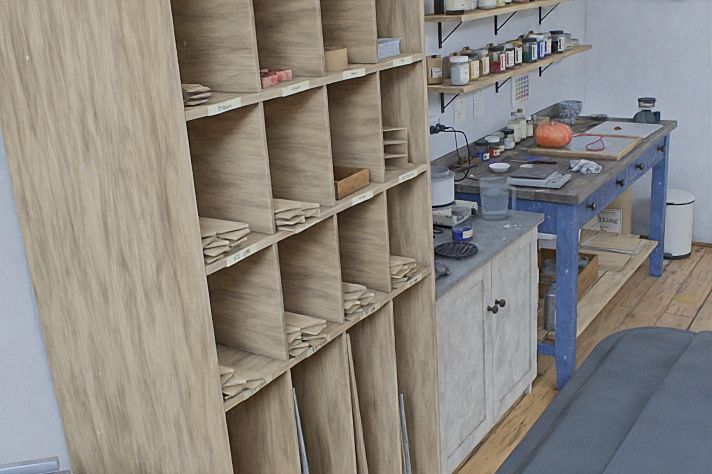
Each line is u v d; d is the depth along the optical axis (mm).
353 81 2080
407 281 2293
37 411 2025
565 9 4696
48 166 1762
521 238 3097
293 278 2092
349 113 2117
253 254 1823
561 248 3264
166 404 1783
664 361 1192
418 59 2187
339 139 2160
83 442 2032
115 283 1753
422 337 2494
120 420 1906
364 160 2136
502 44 3664
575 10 4836
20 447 1995
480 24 3806
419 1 2159
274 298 1828
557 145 3800
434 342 2476
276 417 1947
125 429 1906
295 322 1952
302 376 2183
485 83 3414
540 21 4382
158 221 1612
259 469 2043
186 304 1641
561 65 4744
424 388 2551
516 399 3413
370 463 2462
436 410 2551
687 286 4433
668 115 4897
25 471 1525
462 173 3563
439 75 3382
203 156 1818
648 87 4913
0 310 1906
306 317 1961
